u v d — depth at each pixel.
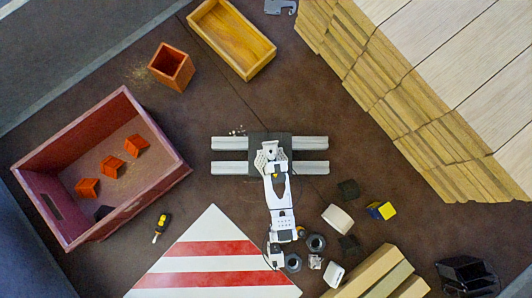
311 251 0.894
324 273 0.911
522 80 0.622
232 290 0.901
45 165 0.860
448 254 0.919
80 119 0.803
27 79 0.891
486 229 0.930
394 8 0.645
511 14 0.643
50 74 0.932
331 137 0.970
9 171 0.953
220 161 0.918
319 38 0.868
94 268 0.912
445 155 0.740
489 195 0.690
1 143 0.966
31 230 0.924
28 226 0.926
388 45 0.647
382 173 0.954
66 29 0.842
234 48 1.001
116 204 0.928
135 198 0.773
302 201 0.941
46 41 0.832
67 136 0.817
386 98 0.780
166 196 0.943
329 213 0.860
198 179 0.951
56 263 0.912
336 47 0.820
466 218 0.935
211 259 0.913
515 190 0.608
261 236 0.926
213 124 0.976
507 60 0.628
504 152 0.601
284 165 0.657
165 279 0.905
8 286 0.727
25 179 0.789
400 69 0.658
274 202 0.652
